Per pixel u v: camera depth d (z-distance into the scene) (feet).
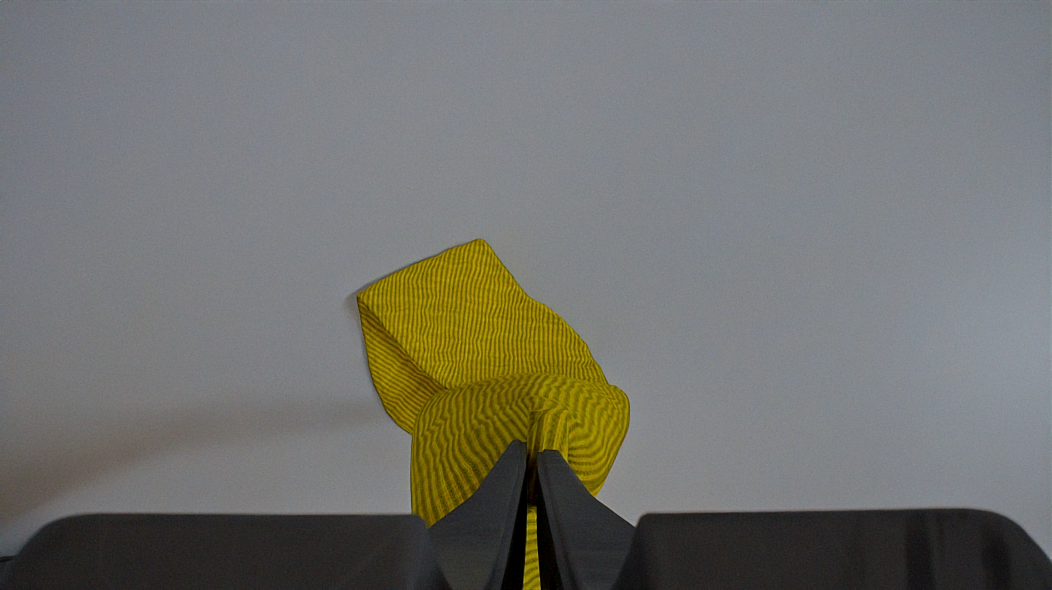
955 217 1.448
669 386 1.377
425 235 1.390
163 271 1.356
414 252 1.385
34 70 1.392
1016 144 1.475
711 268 1.410
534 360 1.339
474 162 1.413
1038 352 1.422
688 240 1.414
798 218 1.431
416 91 1.425
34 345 1.327
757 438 1.373
